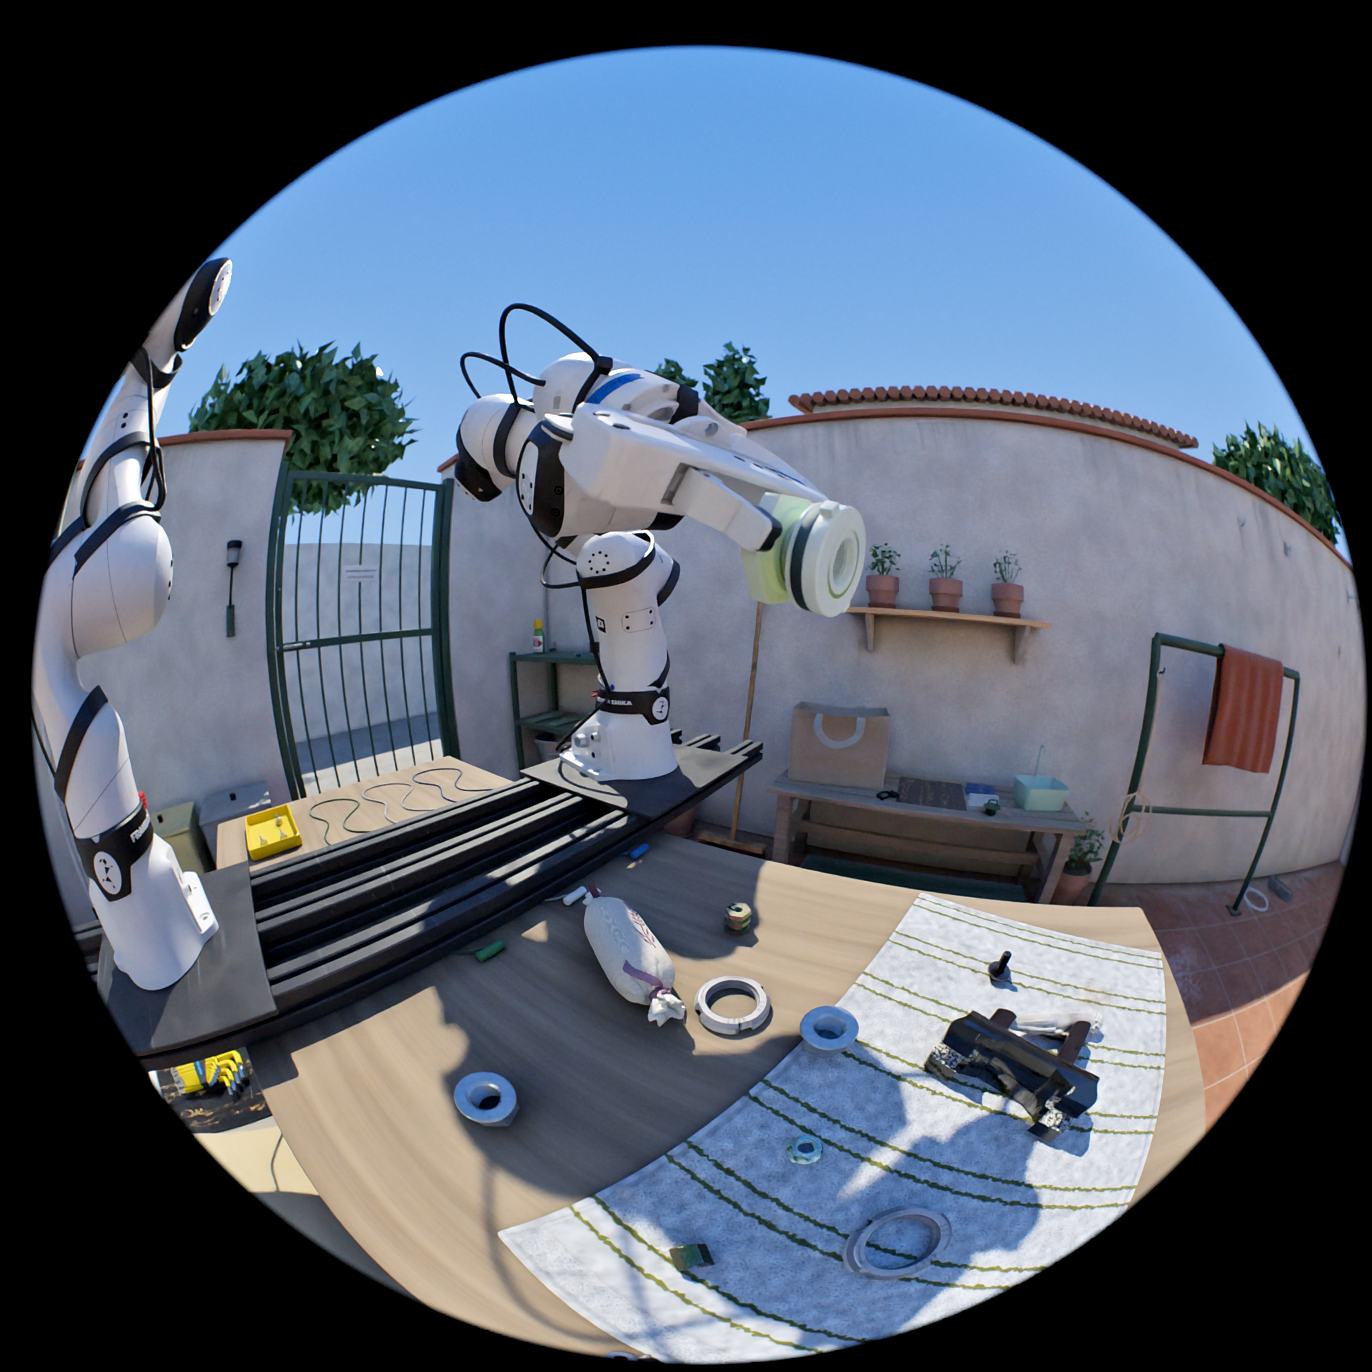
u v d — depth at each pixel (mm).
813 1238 70
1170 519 800
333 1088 112
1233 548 578
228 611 842
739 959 333
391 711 4211
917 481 1397
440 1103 146
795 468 1635
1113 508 968
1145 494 850
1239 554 557
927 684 1543
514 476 456
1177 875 920
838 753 1483
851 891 427
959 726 1499
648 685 653
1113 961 206
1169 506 785
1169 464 714
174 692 658
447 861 401
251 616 981
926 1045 205
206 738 816
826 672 1748
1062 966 233
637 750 659
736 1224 87
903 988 269
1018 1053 142
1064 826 997
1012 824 1085
